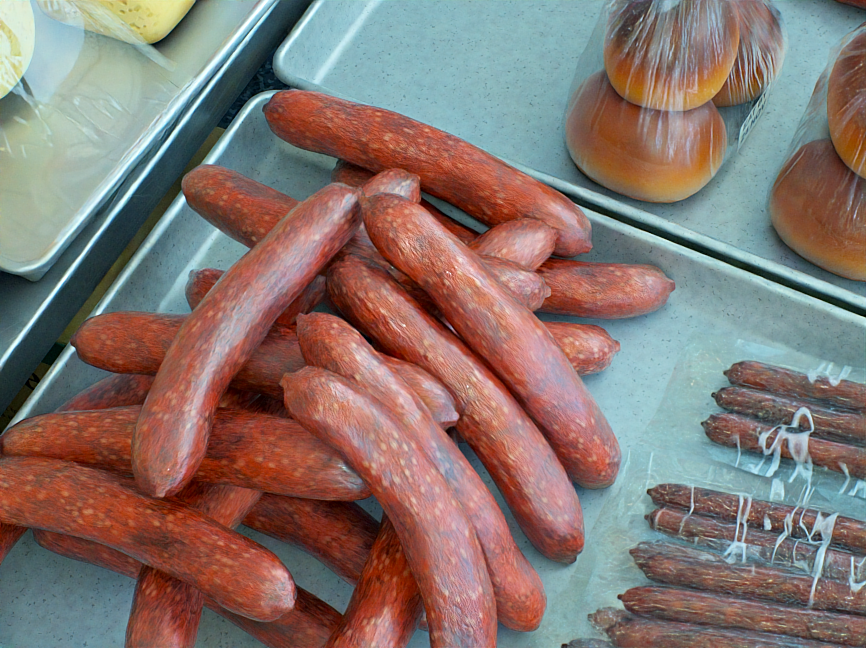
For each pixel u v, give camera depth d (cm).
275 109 130.9
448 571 106.9
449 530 106.5
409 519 106.3
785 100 137.7
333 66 140.3
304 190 134.3
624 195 132.6
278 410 116.1
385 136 127.8
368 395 105.6
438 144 127.2
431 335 114.4
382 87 139.1
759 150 135.3
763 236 131.3
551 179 129.6
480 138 136.4
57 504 109.8
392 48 141.1
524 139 136.3
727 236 131.4
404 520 106.5
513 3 143.2
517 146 135.9
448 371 114.2
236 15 136.4
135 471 106.6
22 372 124.2
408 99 138.5
